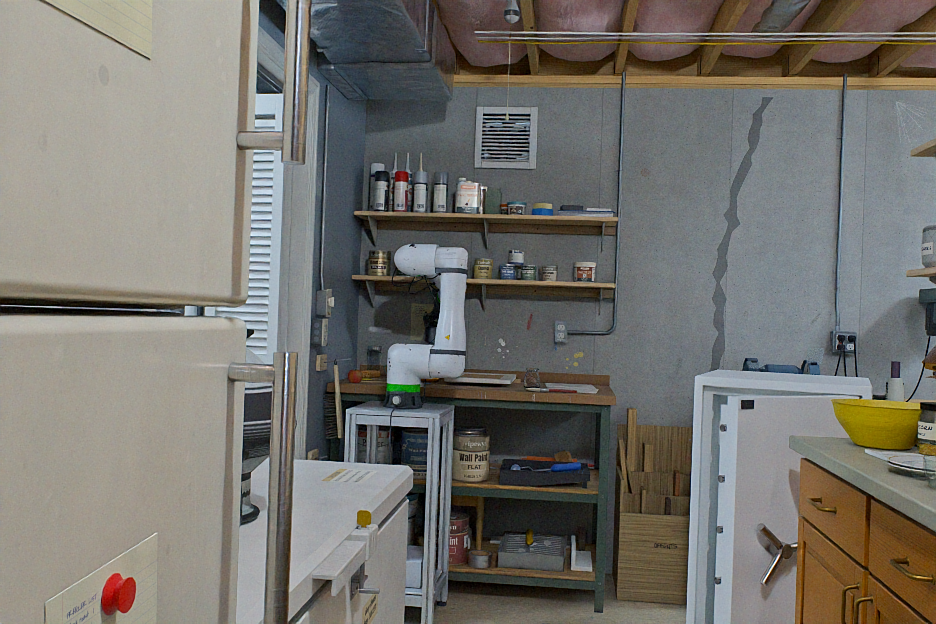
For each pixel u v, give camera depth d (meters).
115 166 0.575
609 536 4.174
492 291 4.224
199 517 0.729
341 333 4.005
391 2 2.707
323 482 1.744
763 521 2.598
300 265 3.405
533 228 4.205
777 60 4.265
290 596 1.097
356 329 4.287
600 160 4.194
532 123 4.215
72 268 0.530
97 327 0.563
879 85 4.115
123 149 0.585
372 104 4.318
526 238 4.229
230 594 0.805
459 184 4.073
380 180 4.104
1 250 0.463
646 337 4.163
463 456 3.720
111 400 0.581
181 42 0.665
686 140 4.150
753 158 4.116
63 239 0.519
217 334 0.753
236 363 0.784
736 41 3.968
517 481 3.678
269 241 3.303
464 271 3.454
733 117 4.127
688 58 4.311
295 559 1.197
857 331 4.058
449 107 4.276
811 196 4.085
